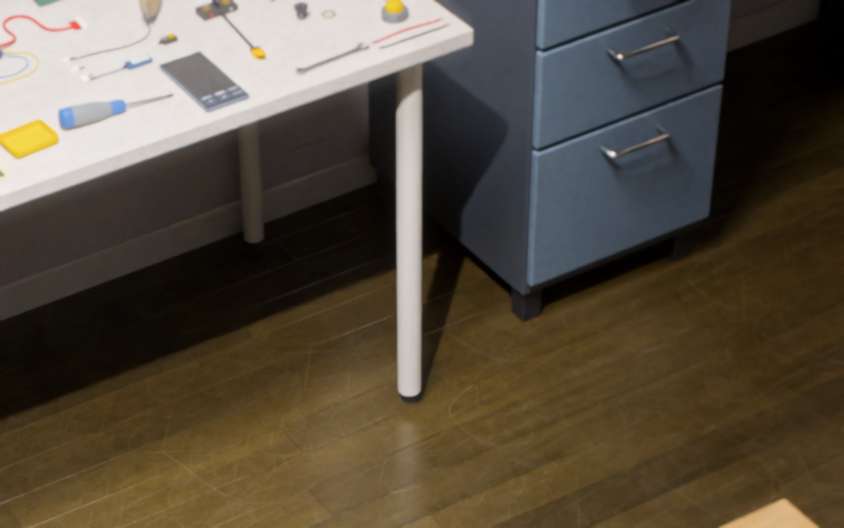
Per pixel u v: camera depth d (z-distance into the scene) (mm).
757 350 3889
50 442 3850
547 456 3720
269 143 4203
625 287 4057
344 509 3660
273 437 3813
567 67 3647
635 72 3729
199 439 3825
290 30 3380
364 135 4305
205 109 3217
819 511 3568
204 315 4092
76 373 3991
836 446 3683
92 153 3162
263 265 4197
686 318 3974
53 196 4032
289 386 3915
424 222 4262
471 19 3756
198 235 4241
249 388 3920
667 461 3687
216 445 3809
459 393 3864
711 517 3577
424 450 3757
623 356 3906
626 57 3646
